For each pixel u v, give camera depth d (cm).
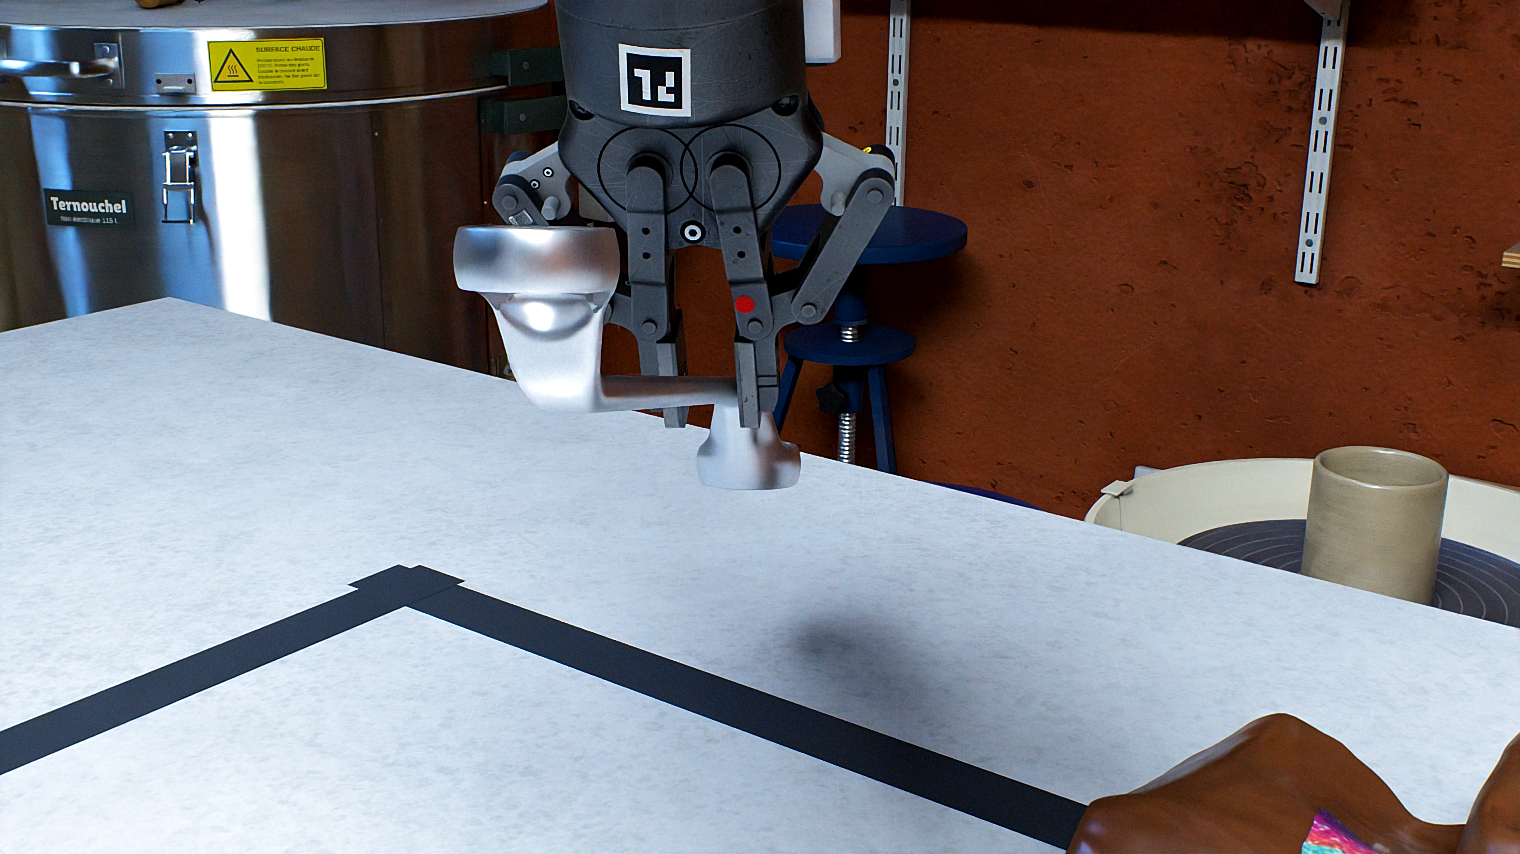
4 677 72.4
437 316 217.1
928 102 241.0
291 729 68.2
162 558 84.9
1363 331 212.9
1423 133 203.2
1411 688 72.6
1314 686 72.7
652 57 49.4
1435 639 77.3
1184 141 220.8
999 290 241.9
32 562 84.3
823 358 222.7
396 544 87.0
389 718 69.2
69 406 108.6
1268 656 75.5
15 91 198.3
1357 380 214.7
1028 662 74.7
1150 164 223.9
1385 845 58.6
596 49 50.1
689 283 274.9
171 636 76.4
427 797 63.3
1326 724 69.5
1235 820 57.6
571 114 53.7
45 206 201.6
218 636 76.4
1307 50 209.3
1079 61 226.4
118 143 197.6
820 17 58.0
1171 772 62.3
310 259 205.4
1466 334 205.9
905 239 215.9
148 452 100.2
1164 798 58.8
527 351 39.8
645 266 55.8
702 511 91.9
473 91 214.3
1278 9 209.7
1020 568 84.8
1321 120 208.1
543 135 233.1
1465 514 153.5
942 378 251.1
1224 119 217.5
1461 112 200.0
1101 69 224.9
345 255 207.2
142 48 194.2
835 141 54.8
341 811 62.3
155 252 201.4
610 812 62.5
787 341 228.6
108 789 63.7
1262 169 215.3
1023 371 242.6
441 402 110.2
